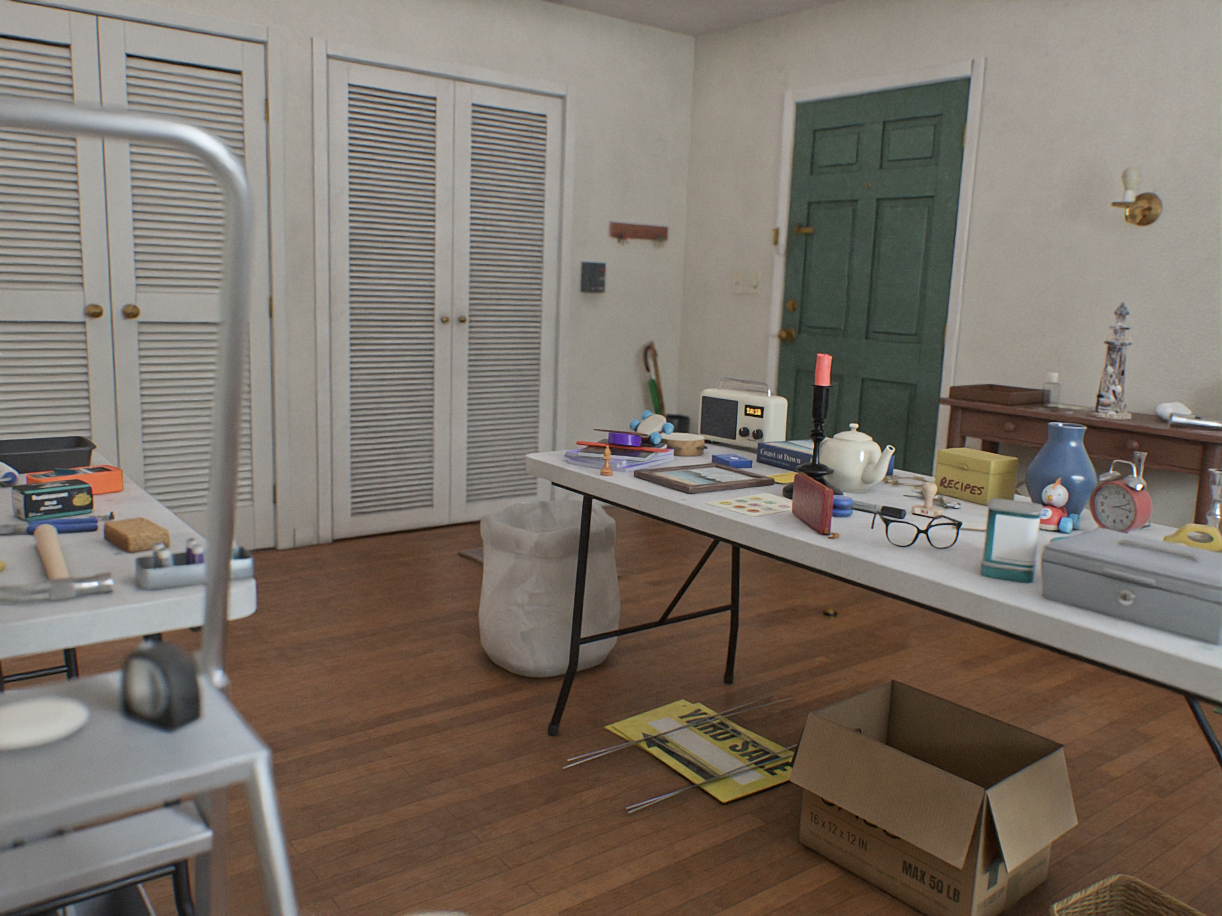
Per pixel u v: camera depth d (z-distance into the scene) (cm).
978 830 181.4
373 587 376.5
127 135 75.0
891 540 180.6
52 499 171.6
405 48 420.5
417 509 460.2
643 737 260.0
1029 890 199.4
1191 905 198.3
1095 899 199.0
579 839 213.0
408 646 318.7
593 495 238.8
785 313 477.6
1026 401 359.7
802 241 465.7
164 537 156.9
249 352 402.6
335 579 384.4
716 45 500.8
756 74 480.7
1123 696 301.6
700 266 522.4
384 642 321.3
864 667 316.4
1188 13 326.7
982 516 203.1
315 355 418.5
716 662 315.6
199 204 382.3
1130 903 184.7
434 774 238.1
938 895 189.1
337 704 274.2
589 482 229.7
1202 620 132.5
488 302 465.1
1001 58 379.9
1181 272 334.4
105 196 363.2
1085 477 199.3
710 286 517.5
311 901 188.5
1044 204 370.7
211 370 396.1
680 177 522.0
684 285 533.6
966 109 393.3
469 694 284.2
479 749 251.5
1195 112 327.3
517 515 321.4
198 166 379.6
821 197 454.8
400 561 411.7
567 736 260.6
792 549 180.6
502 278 468.3
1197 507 305.5
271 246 399.3
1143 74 339.3
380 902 189.1
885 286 430.8
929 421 417.8
